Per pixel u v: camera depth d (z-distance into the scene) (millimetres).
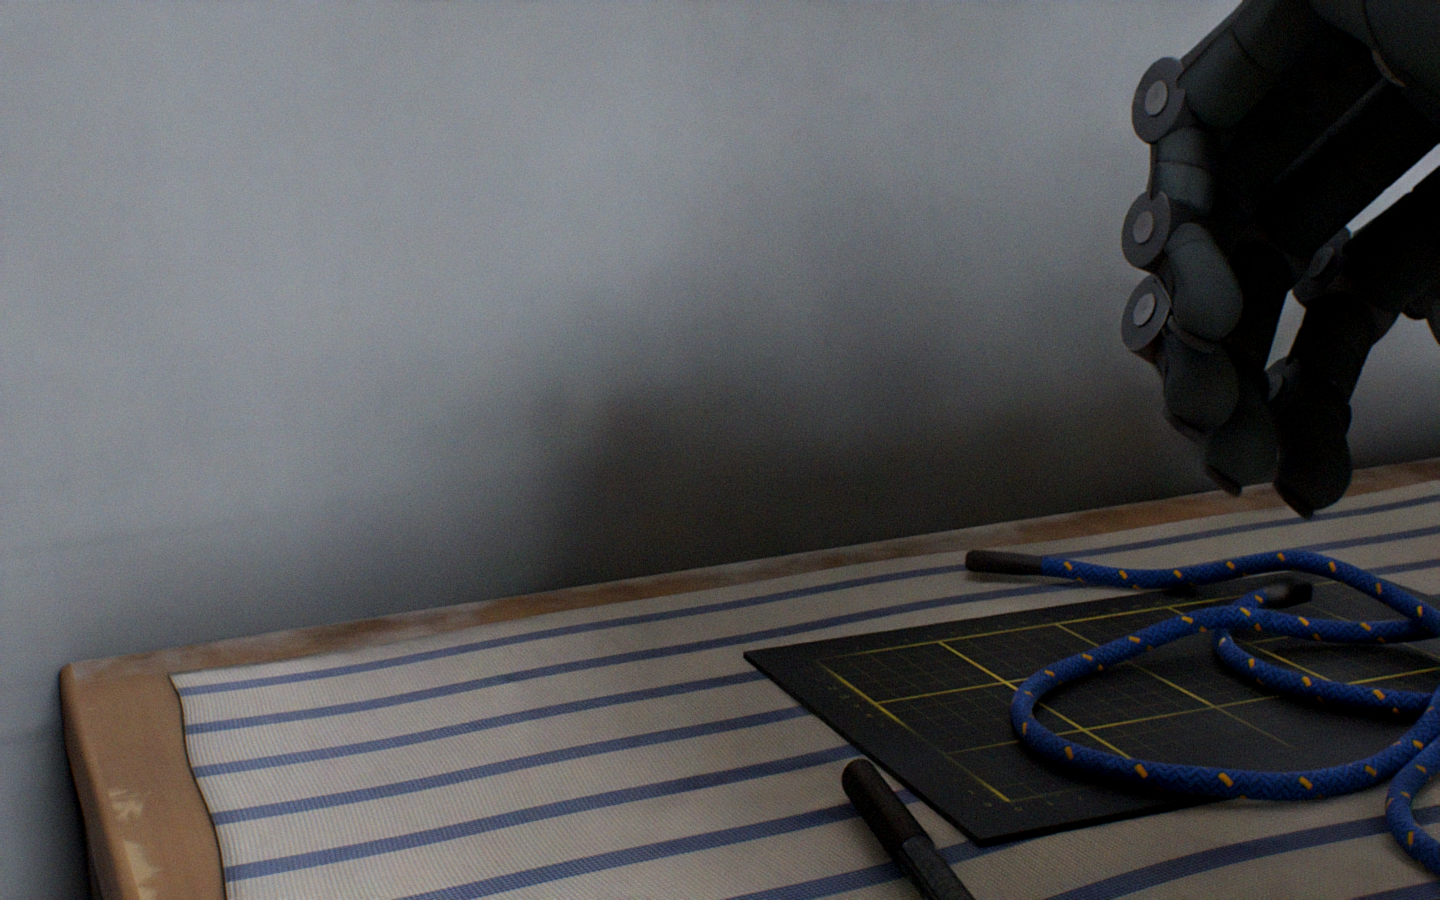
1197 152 381
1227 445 395
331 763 569
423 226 721
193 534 701
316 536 721
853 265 803
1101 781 530
